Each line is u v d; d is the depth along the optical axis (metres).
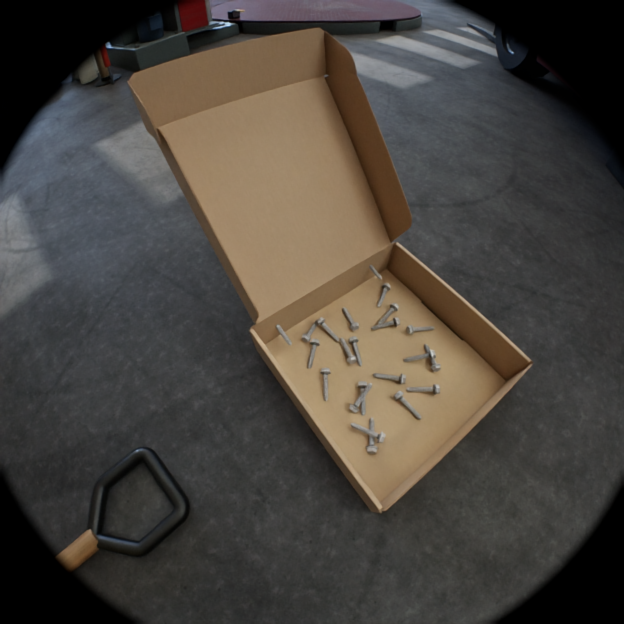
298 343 0.534
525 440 0.447
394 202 0.494
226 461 0.437
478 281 0.609
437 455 0.401
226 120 0.411
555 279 0.615
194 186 0.407
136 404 0.479
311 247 0.492
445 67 1.292
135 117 1.014
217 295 0.591
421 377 0.502
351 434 0.455
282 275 0.477
